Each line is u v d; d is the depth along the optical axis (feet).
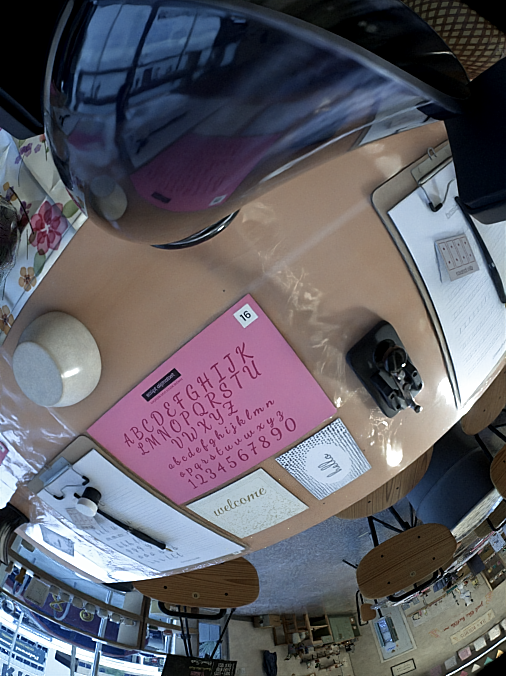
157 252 0.680
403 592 2.695
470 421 2.072
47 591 3.420
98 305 0.717
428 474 2.598
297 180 0.628
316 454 0.925
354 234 0.681
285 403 0.841
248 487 0.963
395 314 0.764
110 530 1.066
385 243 0.689
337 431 0.894
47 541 1.224
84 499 0.856
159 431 0.859
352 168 0.613
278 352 0.783
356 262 0.708
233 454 0.900
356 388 0.843
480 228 0.641
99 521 1.034
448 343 0.789
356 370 0.783
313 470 0.954
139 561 1.199
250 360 0.787
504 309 0.755
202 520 1.047
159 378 0.794
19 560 3.219
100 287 0.700
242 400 0.830
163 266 0.693
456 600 6.149
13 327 0.718
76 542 1.183
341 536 5.237
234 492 0.971
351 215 0.662
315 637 8.621
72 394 0.668
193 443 0.879
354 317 0.762
